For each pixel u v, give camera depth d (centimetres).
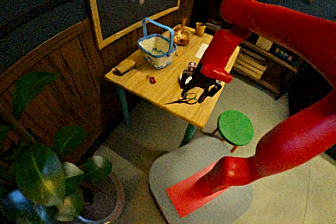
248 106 139.1
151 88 68.8
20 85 18.6
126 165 98.0
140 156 102.7
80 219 52.0
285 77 148.4
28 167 16.9
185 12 119.7
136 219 78.8
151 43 78.7
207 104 66.4
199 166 72.3
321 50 11.0
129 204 83.7
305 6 84.0
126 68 71.4
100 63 68.4
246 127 88.0
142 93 66.6
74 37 47.2
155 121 120.0
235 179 38.1
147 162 100.8
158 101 64.8
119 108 106.1
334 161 108.4
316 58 12.1
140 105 127.6
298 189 92.7
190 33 106.2
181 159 73.8
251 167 36.9
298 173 101.1
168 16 99.9
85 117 76.7
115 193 61.5
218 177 42.1
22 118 40.9
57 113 57.2
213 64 38.1
